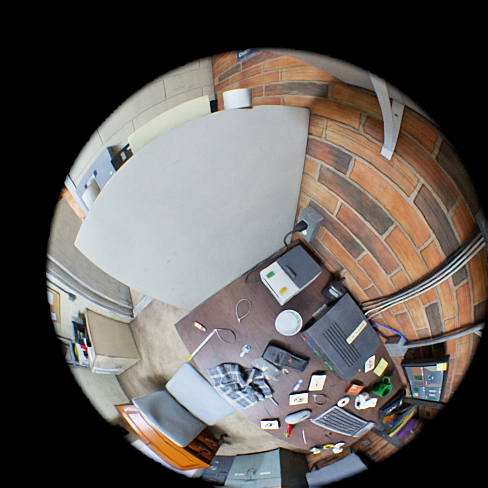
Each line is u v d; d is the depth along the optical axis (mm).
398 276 292
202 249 398
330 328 467
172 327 1195
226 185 281
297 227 476
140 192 146
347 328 462
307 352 491
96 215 72
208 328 530
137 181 123
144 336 1116
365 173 220
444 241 96
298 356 467
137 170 106
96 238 98
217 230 381
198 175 215
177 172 178
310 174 372
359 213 319
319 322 477
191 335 515
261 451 480
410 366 203
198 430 331
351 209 336
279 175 346
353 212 336
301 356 486
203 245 388
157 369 969
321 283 595
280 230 606
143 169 115
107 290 783
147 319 1204
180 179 195
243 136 190
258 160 268
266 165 293
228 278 648
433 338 152
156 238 253
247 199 358
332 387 417
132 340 1026
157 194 181
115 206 112
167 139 102
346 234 413
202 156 184
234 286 596
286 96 143
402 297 291
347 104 76
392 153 112
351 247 425
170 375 969
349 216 358
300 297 576
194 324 526
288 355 464
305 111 164
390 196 201
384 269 336
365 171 216
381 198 228
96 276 602
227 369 459
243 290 590
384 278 351
